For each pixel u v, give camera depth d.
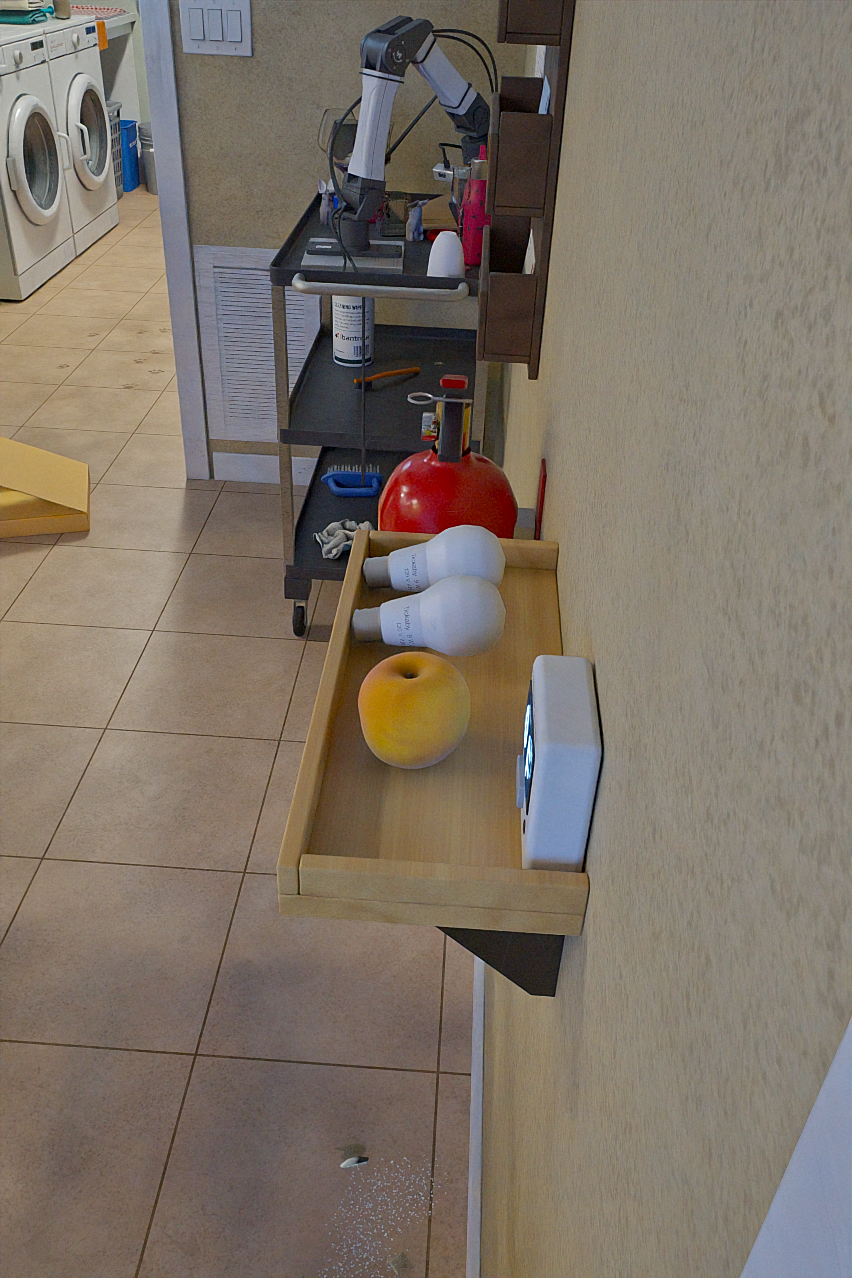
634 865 0.442
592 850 0.568
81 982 1.727
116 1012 1.683
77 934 1.806
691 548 0.371
